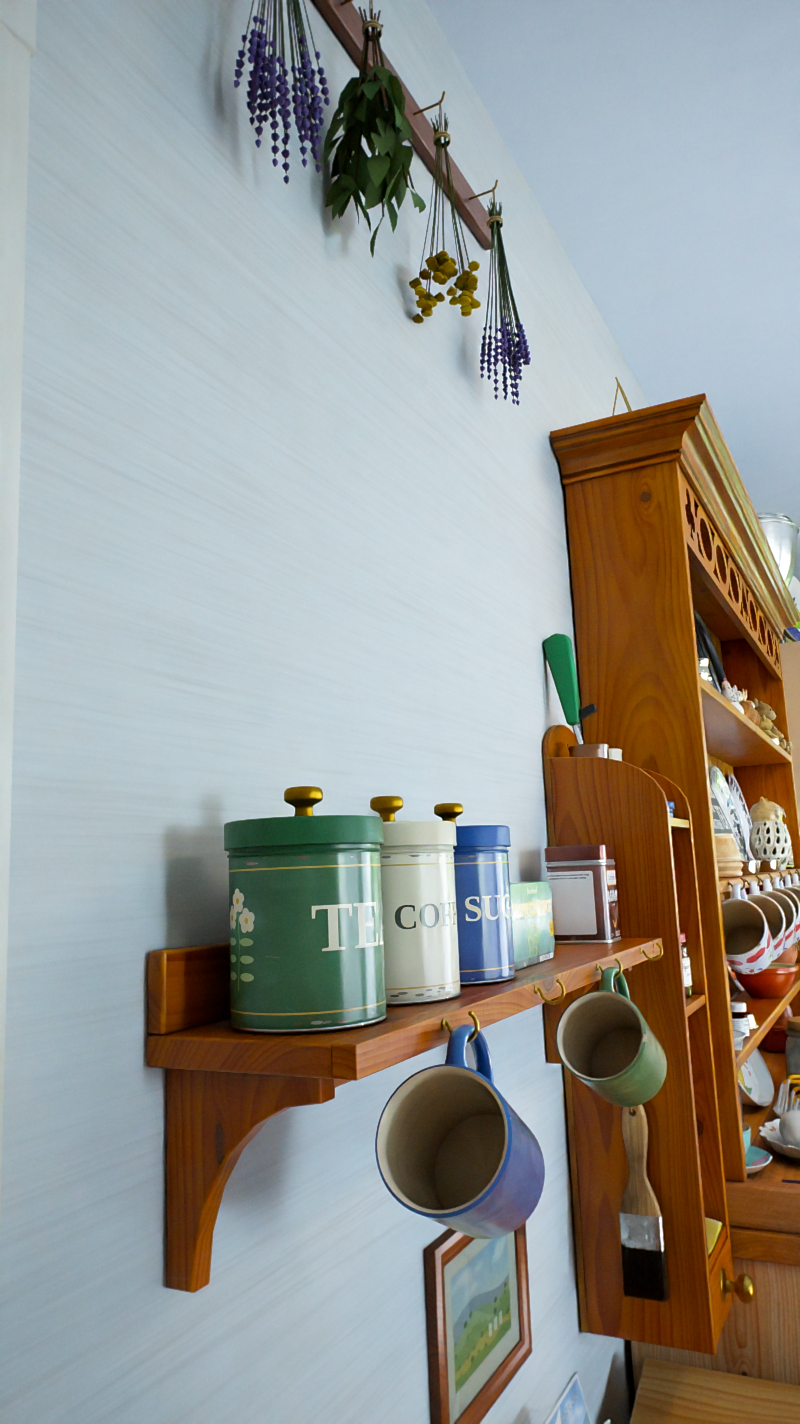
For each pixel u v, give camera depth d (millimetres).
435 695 1040
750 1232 1298
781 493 3021
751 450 2695
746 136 1526
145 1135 587
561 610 1504
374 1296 797
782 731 2711
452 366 1199
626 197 1653
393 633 966
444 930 701
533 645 1360
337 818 595
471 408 1243
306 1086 559
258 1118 571
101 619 603
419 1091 605
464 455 1201
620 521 1535
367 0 1094
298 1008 572
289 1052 547
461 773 1079
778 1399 1204
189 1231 582
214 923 668
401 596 992
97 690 593
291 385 844
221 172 785
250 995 584
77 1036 549
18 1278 496
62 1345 516
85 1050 553
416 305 1118
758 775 2724
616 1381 1326
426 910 692
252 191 824
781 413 2479
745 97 1448
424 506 1072
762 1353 1290
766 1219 1300
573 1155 1245
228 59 814
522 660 1310
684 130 1508
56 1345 512
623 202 1665
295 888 584
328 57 986
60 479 586
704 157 1567
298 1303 705
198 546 700
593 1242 1220
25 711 542
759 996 1977
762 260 1843
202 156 763
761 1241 1290
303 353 870
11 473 544
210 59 790
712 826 1420
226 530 733
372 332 1004
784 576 2596
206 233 755
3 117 568
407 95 1125
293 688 791
